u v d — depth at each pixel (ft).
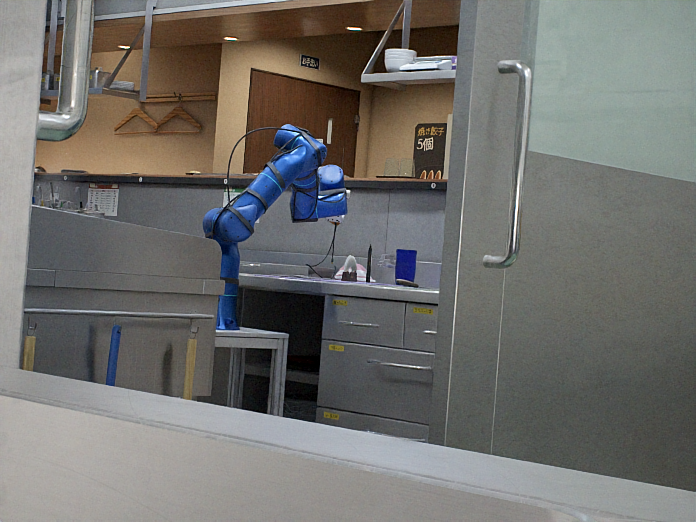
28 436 1.717
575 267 7.207
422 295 15.141
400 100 29.709
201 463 1.503
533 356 6.978
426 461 1.405
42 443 1.697
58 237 10.690
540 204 6.954
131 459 1.582
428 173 29.075
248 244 20.375
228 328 16.061
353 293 15.821
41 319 10.656
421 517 1.295
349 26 21.097
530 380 6.970
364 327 15.734
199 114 27.398
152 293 11.429
